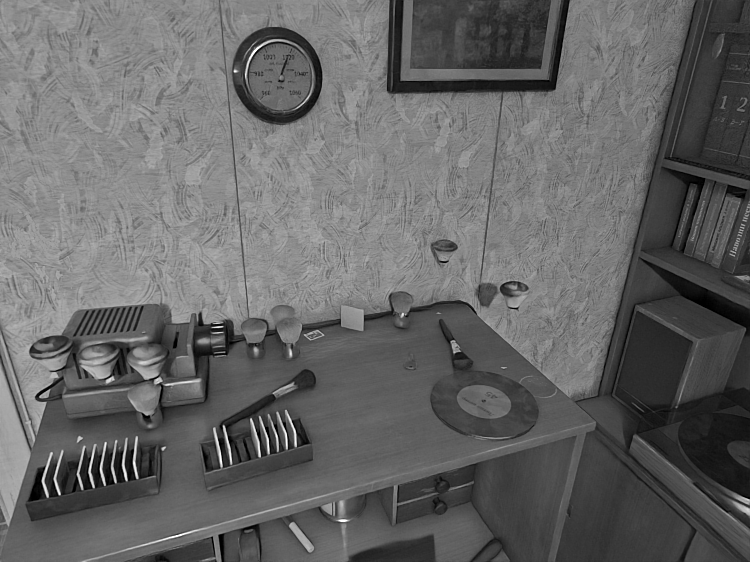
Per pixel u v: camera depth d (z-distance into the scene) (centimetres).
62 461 66.7
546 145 113.5
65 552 60.5
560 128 113.0
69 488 66.4
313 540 113.1
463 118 104.0
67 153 82.5
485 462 114.4
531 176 115.4
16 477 100.2
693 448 119.6
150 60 81.4
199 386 82.3
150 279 95.1
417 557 110.0
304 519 117.9
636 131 120.6
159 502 67.2
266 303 105.2
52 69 77.5
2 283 86.8
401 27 90.8
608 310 142.2
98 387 79.4
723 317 133.6
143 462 70.6
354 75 93.2
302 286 106.5
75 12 75.7
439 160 105.9
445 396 87.7
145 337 77.9
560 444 88.7
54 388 87.8
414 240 111.5
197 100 85.9
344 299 111.3
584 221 126.2
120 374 79.1
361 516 119.0
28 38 75.1
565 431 81.5
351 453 75.8
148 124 84.9
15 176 81.3
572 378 148.5
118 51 79.4
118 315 82.7
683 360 127.2
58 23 75.6
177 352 81.7
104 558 60.4
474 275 121.0
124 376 79.5
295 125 93.1
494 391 89.3
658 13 110.0
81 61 78.3
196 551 99.6
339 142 97.1
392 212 106.9
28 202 83.4
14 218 83.6
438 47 95.2
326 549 111.2
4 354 91.5
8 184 81.4
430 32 93.6
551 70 104.5
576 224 125.6
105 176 85.7
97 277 91.7
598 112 114.8
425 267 115.3
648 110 119.4
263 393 87.9
